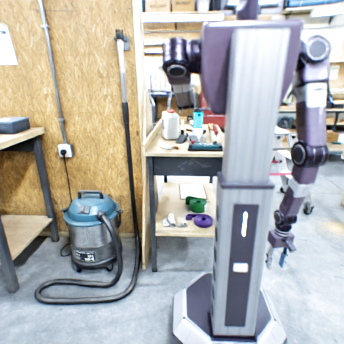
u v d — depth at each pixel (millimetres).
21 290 1581
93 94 1684
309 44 820
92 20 1535
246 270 892
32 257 1862
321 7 5131
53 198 1975
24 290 1580
